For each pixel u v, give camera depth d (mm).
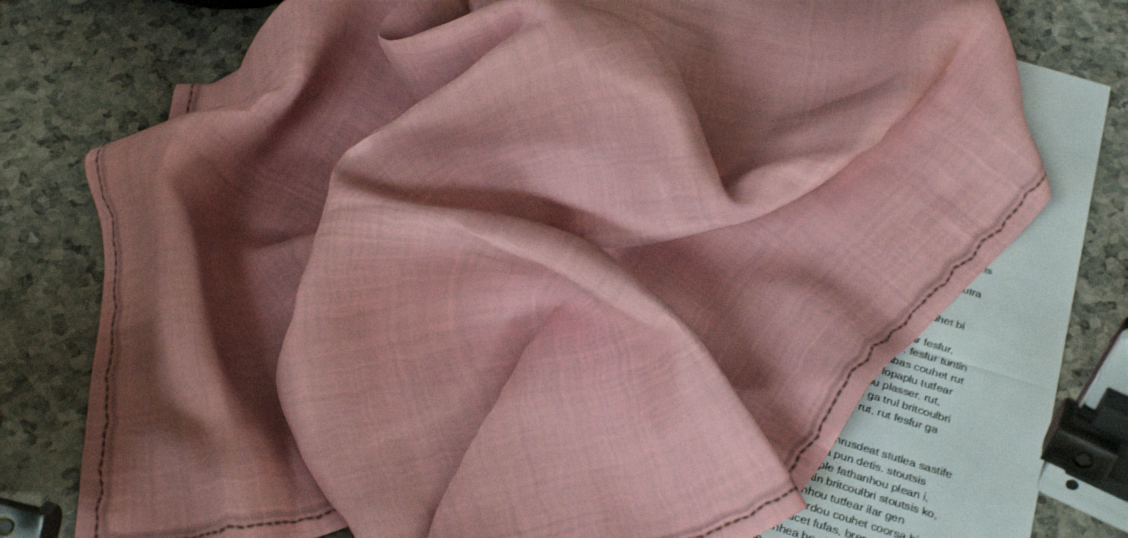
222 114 523
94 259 544
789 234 564
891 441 532
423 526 501
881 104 565
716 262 556
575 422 516
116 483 507
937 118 583
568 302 534
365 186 512
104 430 514
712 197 530
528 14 523
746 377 535
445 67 540
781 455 525
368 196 502
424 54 537
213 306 534
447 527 499
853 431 532
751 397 533
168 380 503
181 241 508
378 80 569
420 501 504
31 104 570
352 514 498
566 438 514
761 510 494
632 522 506
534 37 514
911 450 531
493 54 514
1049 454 391
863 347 534
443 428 516
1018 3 621
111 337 526
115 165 532
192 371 495
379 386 513
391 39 552
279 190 557
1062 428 388
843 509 520
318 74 551
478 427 518
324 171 562
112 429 514
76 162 561
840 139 560
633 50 531
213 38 588
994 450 533
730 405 497
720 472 498
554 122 531
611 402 517
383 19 567
